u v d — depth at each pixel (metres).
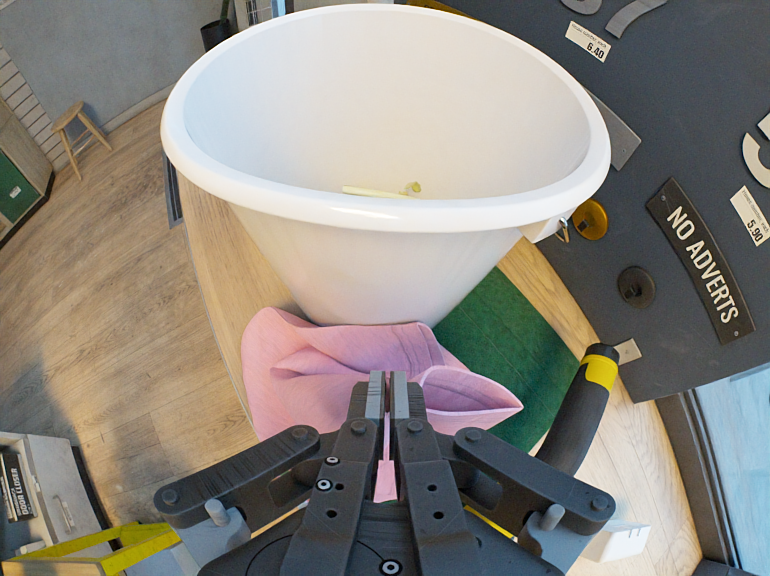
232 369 0.320
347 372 0.273
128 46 1.045
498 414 0.159
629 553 0.166
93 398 0.787
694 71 0.102
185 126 0.119
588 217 0.305
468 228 0.093
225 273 0.368
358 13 0.209
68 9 0.513
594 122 0.136
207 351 0.939
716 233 0.151
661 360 0.258
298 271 0.176
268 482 0.073
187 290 1.023
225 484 0.064
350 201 0.091
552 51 0.226
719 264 0.154
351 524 0.053
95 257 1.044
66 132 1.147
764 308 0.108
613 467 0.284
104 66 1.025
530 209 0.095
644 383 0.292
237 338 0.336
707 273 0.171
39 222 1.108
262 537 0.051
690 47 0.091
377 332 0.252
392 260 0.138
